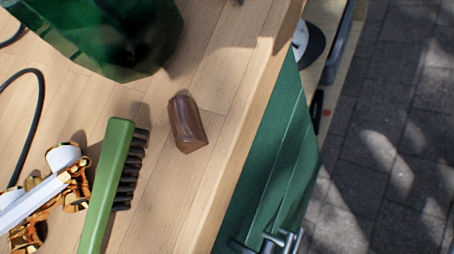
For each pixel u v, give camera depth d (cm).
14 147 28.1
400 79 90.8
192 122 17.7
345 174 89.0
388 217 80.5
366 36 100.3
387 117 88.9
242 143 18.6
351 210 85.1
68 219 21.6
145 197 19.1
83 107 25.2
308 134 47.9
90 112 24.6
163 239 17.4
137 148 19.1
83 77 26.7
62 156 20.8
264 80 18.9
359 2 83.8
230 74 19.2
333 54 73.7
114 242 19.0
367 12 103.0
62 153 20.9
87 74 26.6
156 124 20.7
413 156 82.6
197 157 18.3
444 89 84.5
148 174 19.6
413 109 86.4
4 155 28.4
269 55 18.5
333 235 85.1
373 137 88.9
